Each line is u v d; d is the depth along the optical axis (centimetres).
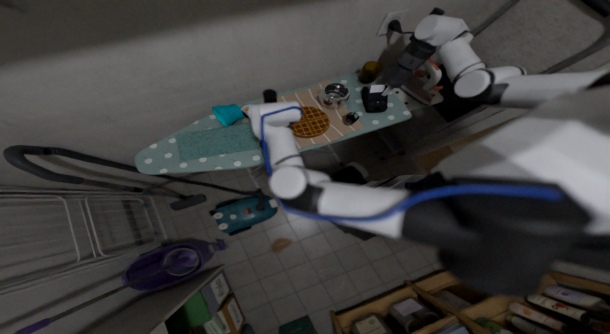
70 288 91.3
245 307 133.6
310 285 138.5
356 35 69.2
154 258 134.7
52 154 71.9
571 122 23.2
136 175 123.9
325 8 55.3
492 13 76.7
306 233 148.7
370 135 174.4
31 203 94.7
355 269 142.2
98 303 98.4
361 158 167.7
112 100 62.0
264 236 147.3
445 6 69.7
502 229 17.1
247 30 54.0
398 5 62.6
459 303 114.6
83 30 41.9
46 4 36.2
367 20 64.3
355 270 142.0
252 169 162.4
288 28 57.6
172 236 145.6
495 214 17.5
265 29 55.5
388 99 82.1
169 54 53.4
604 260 26.0
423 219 22.3
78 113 62.5
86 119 66.0
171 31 47.8
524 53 74.5
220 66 62.9
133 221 145.6
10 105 52.6
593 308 84.0
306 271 141.0
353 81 84.4
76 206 113.9
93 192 115.0
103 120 69.0
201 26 49.0
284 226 149.8
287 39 61.3
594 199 20.2
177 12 44.3
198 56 56.9
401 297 129.0
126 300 111.9
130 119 73.0
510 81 43.3
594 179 20.0
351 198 28.1
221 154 73.0
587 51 60.5
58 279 82.2
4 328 68.4
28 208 92.5
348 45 72.8
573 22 61.7
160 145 73.5
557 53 67.6
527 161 22.6
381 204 25.5
